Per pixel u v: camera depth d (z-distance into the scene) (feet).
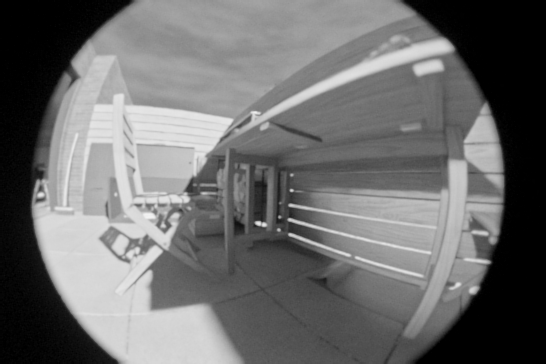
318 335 1.189
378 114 0.970
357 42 2.532
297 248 3.893
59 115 3.021
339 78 0.694
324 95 0.850
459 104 0.464
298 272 2.685
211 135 8.535
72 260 1.434
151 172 6.397
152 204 1.766
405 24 1.386
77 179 4.380
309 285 2.237
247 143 2.210
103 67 4.219
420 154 1.147
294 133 1.547
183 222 1.966
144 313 1.177
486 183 0.940
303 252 3.628
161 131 6.934
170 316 1.278
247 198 3.863
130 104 10.022
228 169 2.498
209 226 4.557
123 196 1.405
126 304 1.190
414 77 0.460
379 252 2.496
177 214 6.095
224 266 2.807
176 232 1.901
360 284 2.043
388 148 1.447
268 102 5.913
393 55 0.420
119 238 3.130
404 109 0.792
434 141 1.001
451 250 0.727
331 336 1.132
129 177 5.754
